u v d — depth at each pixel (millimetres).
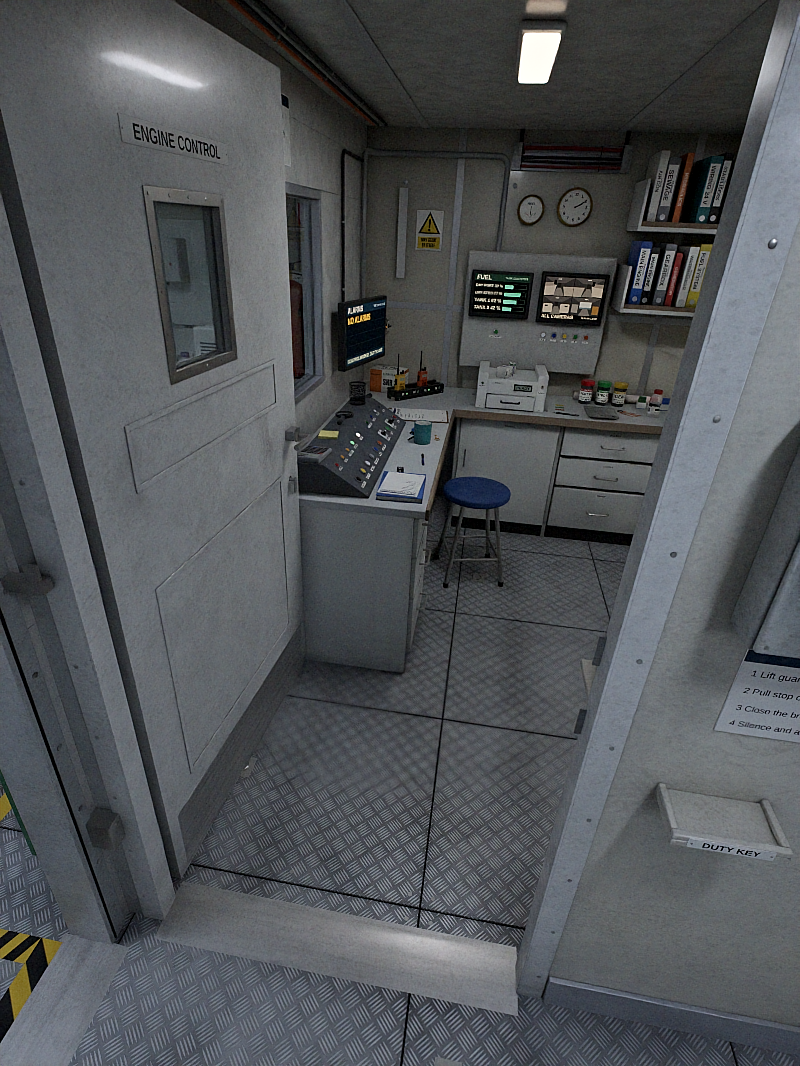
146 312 1100
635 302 3015
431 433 2794
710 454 716
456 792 1881
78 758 1233
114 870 1426
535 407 3191
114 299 1012
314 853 1679
